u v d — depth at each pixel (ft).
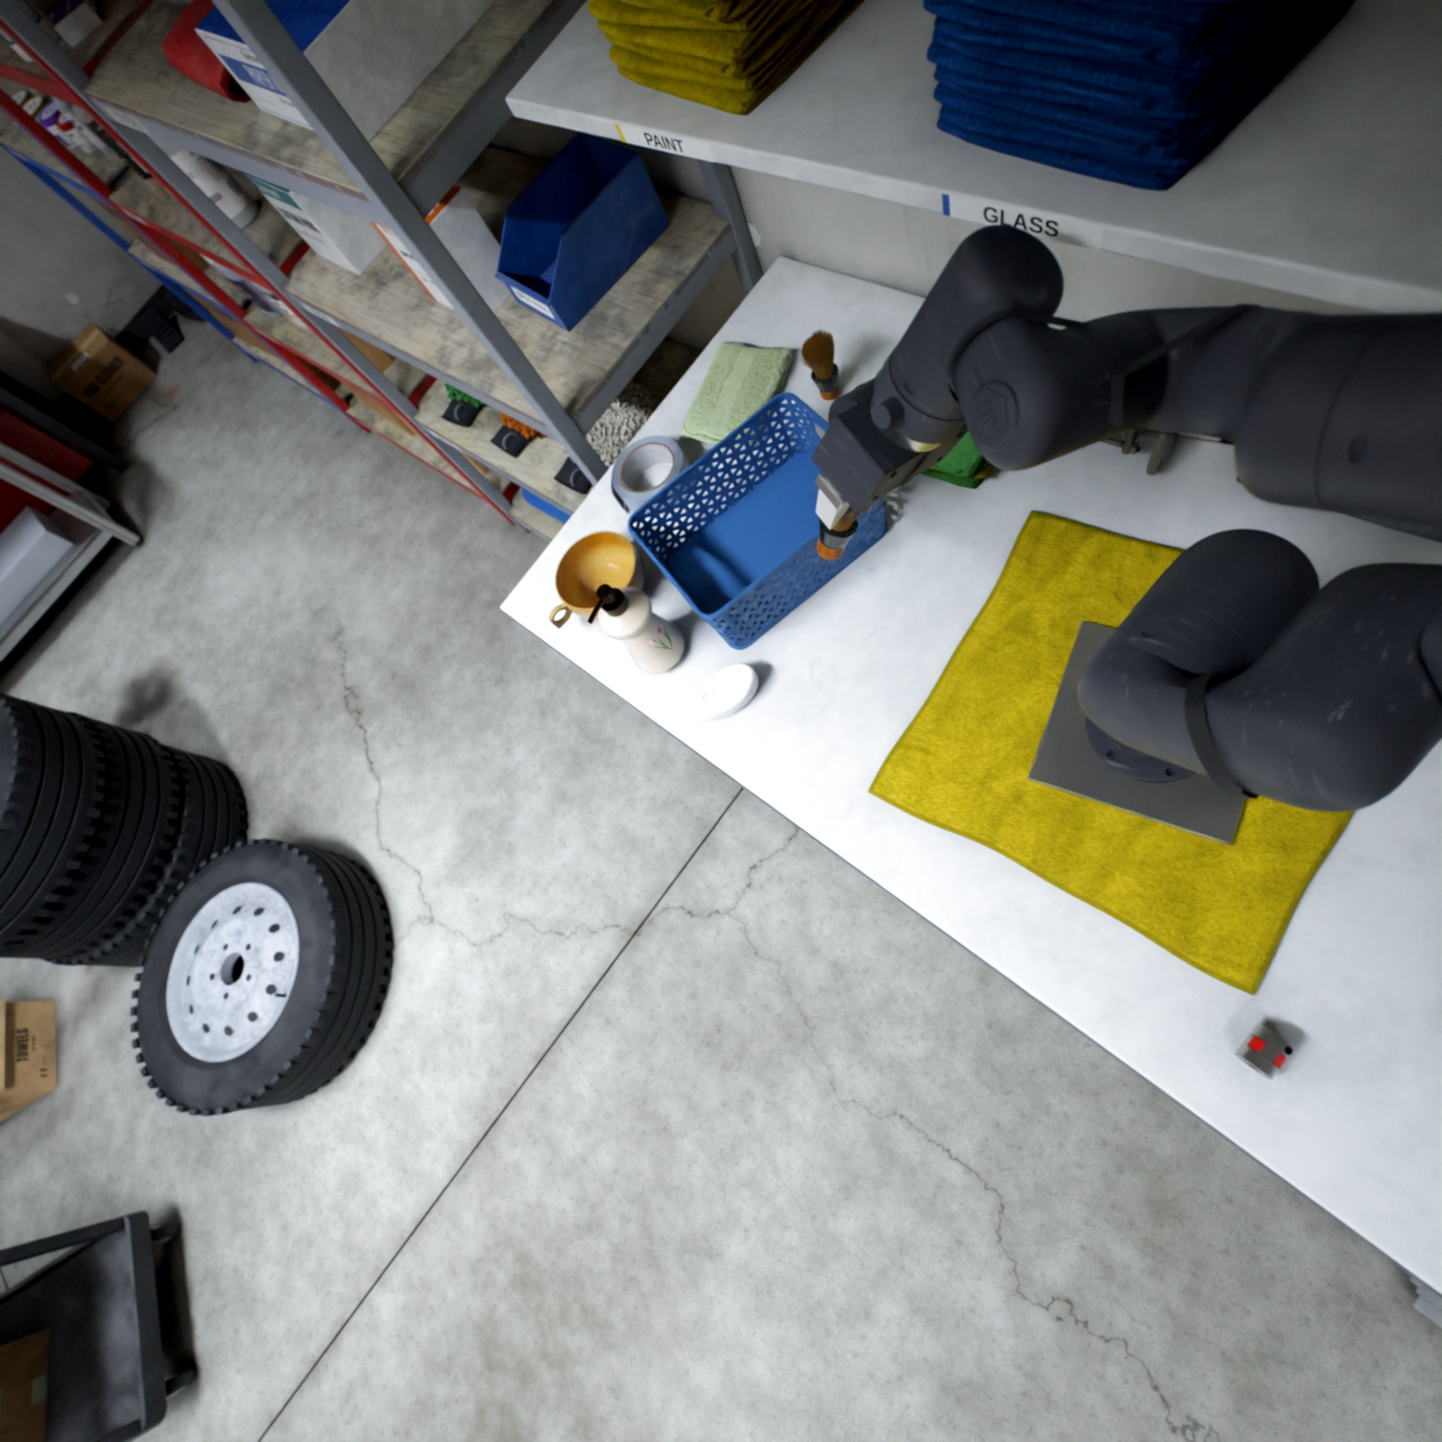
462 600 7.792
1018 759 2.693
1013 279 1.477
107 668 9.414
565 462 5.348
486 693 7.281
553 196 3.933
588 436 5.285
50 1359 5.935
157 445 10.789
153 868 6.797
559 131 4.243
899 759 2.831
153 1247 6.275
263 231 5.397
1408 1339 3.882
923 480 3.209
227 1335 5.980
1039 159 1.691
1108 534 2.852
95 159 6.869
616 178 3.602
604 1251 5.275
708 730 3.149
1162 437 2.625
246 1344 5.904
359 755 7.553
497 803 6.821
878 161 1.874
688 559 3.447
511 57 2.677
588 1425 4.954
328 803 7.479
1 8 3.620
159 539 9.983
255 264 4.863
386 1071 6.294
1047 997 2.427
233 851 6.764
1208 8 1.311
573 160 3.893
